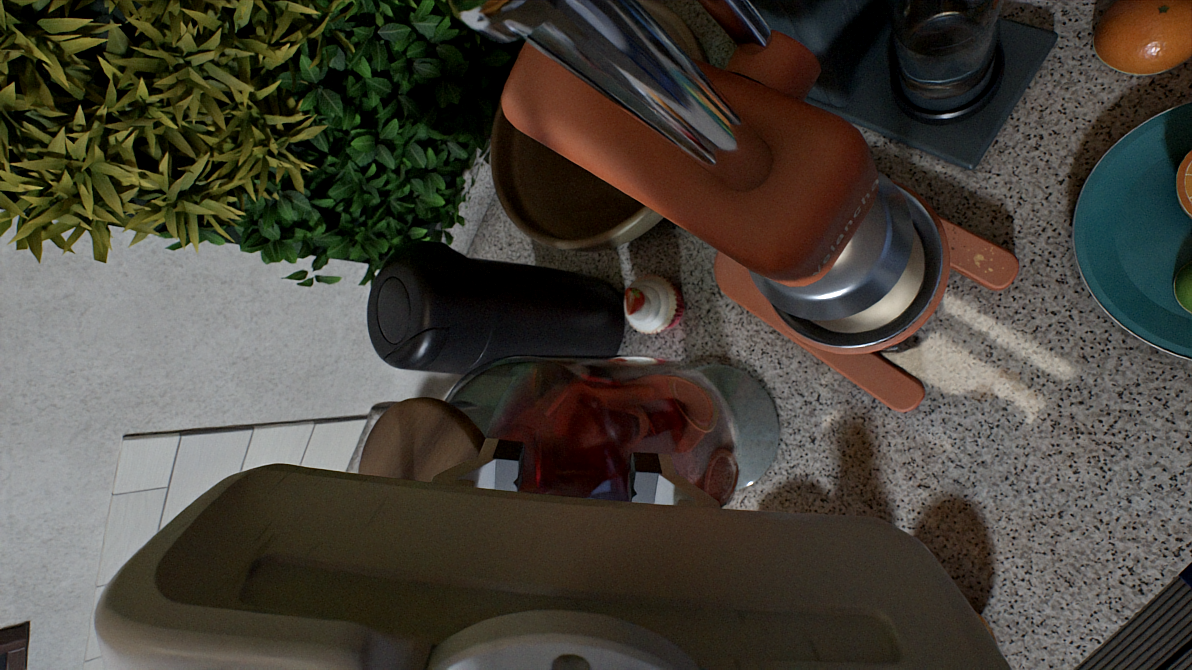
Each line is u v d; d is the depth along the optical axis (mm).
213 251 587
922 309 318
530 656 85
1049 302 410
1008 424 422
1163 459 359
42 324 500
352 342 810
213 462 737
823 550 131
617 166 206
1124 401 376
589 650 84
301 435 830
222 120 463
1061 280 405
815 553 129
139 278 545
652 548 128
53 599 676
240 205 524
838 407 508
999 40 427
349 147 601
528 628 86
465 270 469
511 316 490
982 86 414
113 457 632
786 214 165
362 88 569
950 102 424
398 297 448
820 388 520
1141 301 367
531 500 143
